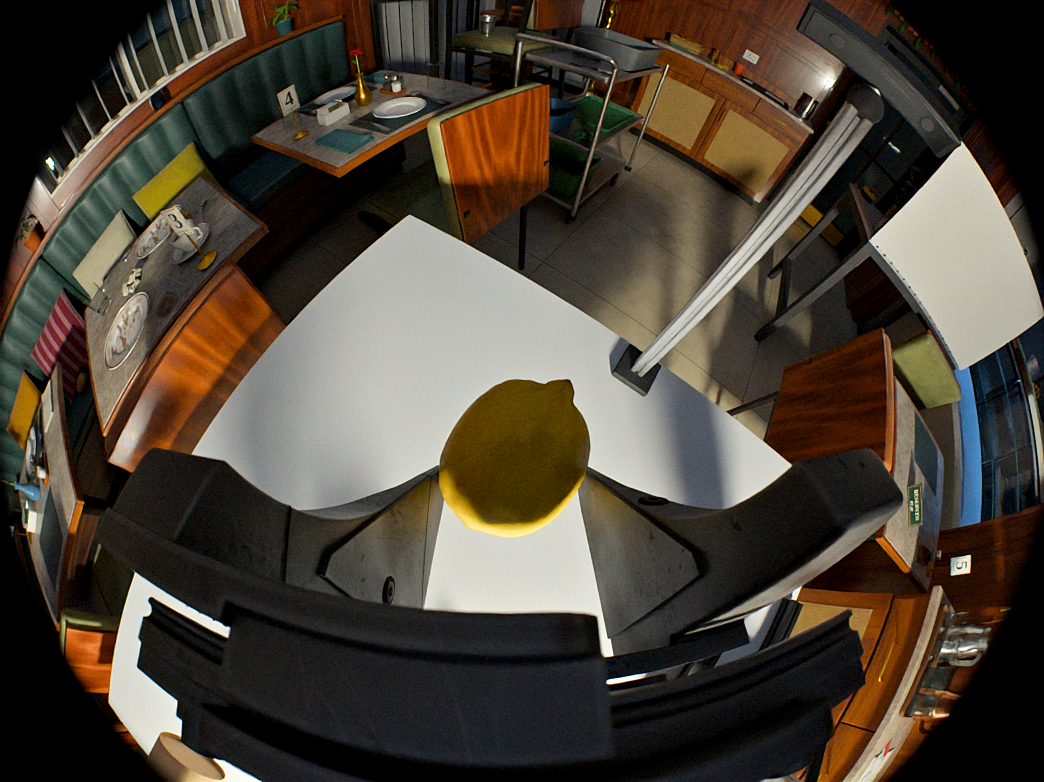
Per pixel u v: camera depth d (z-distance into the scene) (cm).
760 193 193.5
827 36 5.9
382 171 113.3
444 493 11.7
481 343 47.6
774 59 118.9
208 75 54.9
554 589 37.0
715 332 155.6
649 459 44.3
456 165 69.4
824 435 61.5
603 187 187.1
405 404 43.2
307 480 37.9
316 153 71.4
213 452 36.6
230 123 84.3
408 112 80.8
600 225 172.4
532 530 11.4
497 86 152.5
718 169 201.8
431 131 60.6
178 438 39.9
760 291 173.5
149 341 46.1
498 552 38.0
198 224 59.2
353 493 38.3
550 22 84.8
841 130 10.4
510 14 134.5
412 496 9.4
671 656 5.1
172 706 16.4
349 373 43.8
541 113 78.7
